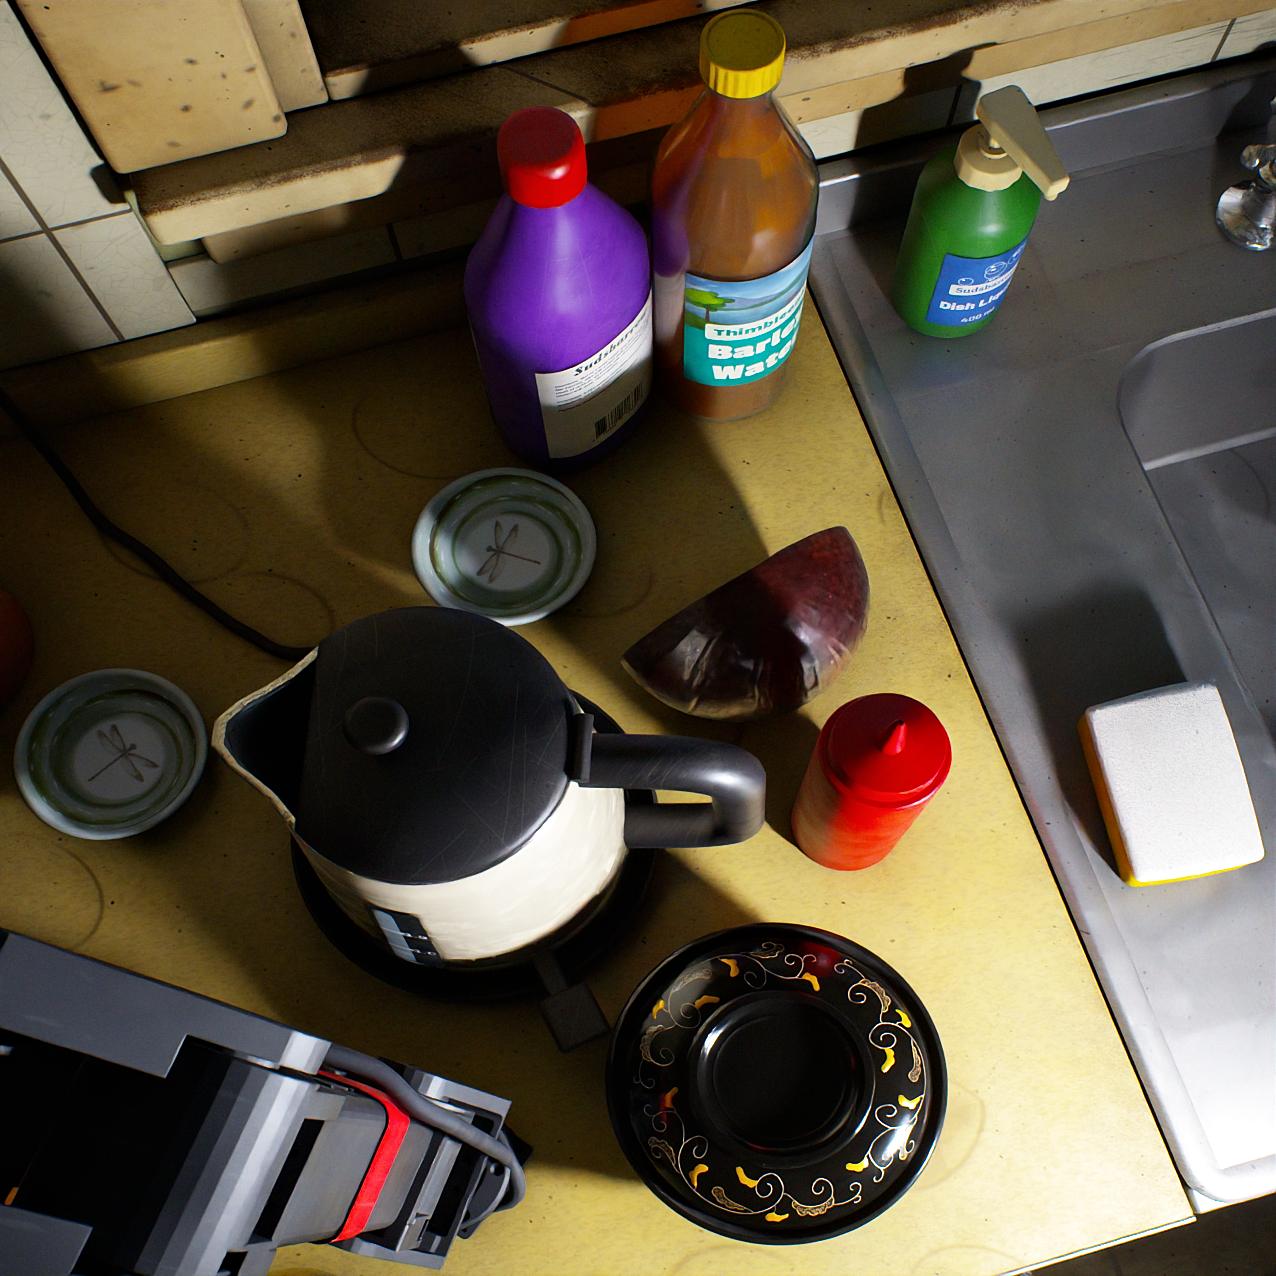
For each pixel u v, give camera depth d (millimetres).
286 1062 427
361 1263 769
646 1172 717
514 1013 805
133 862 832
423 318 908
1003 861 827
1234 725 850
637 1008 743
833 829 737
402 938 709
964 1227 770
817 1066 710
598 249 719
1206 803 799
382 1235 637
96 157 725
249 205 735
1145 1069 793
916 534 888
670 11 744
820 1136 700
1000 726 850
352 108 737
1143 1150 781
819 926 817
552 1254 769
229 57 671
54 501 898
